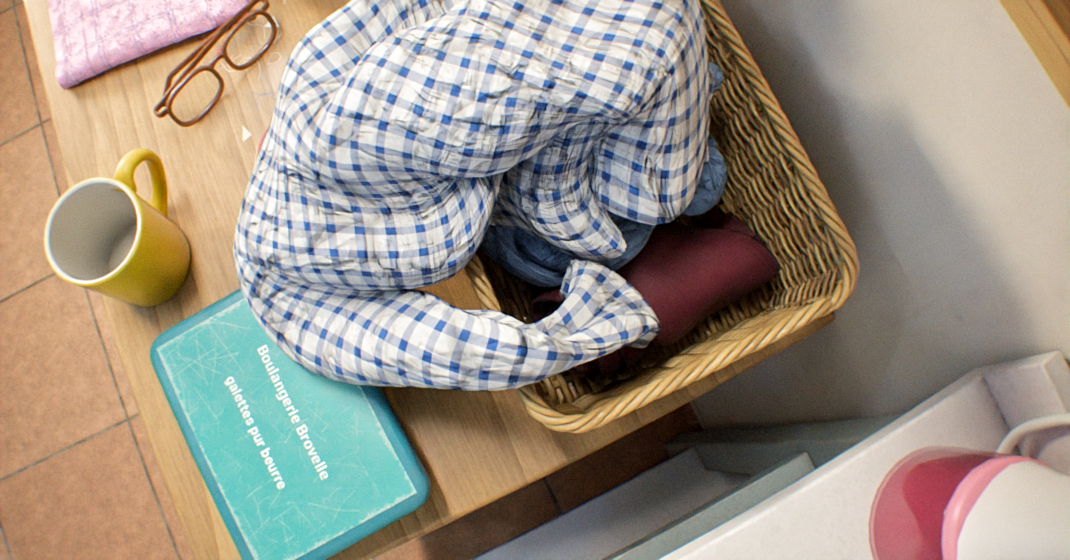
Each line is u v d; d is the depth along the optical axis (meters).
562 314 0.431
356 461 0.486
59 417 1.268
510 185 0.450
